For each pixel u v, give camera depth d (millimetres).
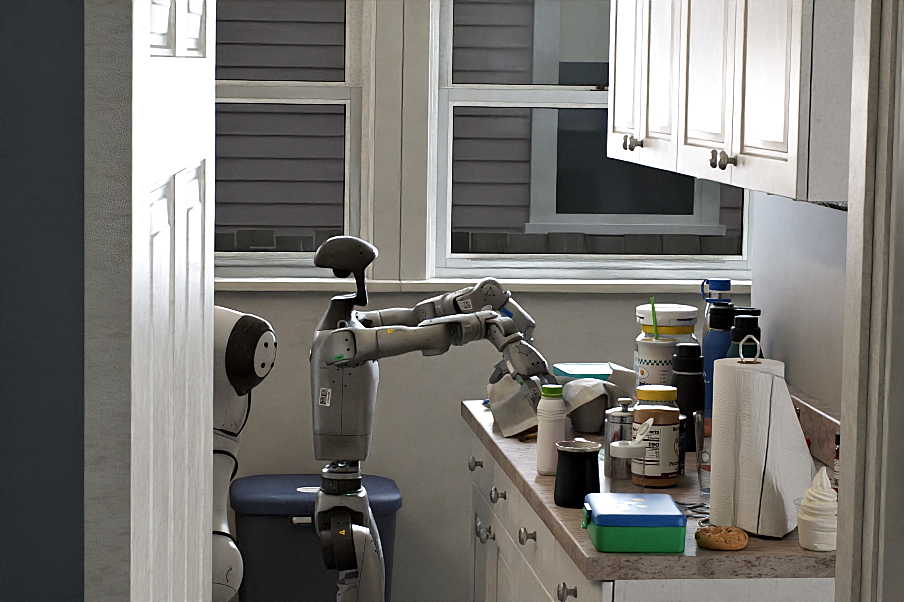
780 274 5085
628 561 3670
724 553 3705
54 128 2372
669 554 3690
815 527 3723
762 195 5248
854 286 2554
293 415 6232
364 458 4936
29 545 2414
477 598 5241
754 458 3825
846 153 3643
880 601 2514
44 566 2418
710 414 5084
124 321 1633
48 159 2375
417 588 6322
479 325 4841
